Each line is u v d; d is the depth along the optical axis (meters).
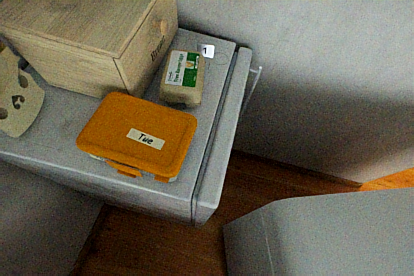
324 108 0.844
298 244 0.389
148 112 0.413
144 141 0.385
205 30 0.660
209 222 1.218
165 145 0.387
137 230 1.153
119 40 0.363
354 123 0.882
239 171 1.379
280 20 0.580
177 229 1.181
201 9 0.604
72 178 0.528
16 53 0.505
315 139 1.056
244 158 1.425
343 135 0.973
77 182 0.579
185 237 1.168
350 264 0.381
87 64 0.392
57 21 0.363
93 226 1.084
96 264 1.063
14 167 0.573
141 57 0.439
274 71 0.739
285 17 0.570
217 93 0.550
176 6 0.562
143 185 0.424
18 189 0.603
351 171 1.270
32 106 0.443
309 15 0.552
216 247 1.165
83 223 0.987
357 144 1.010
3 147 0.423
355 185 1.414
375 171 1.203
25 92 0.420
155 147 0.382
